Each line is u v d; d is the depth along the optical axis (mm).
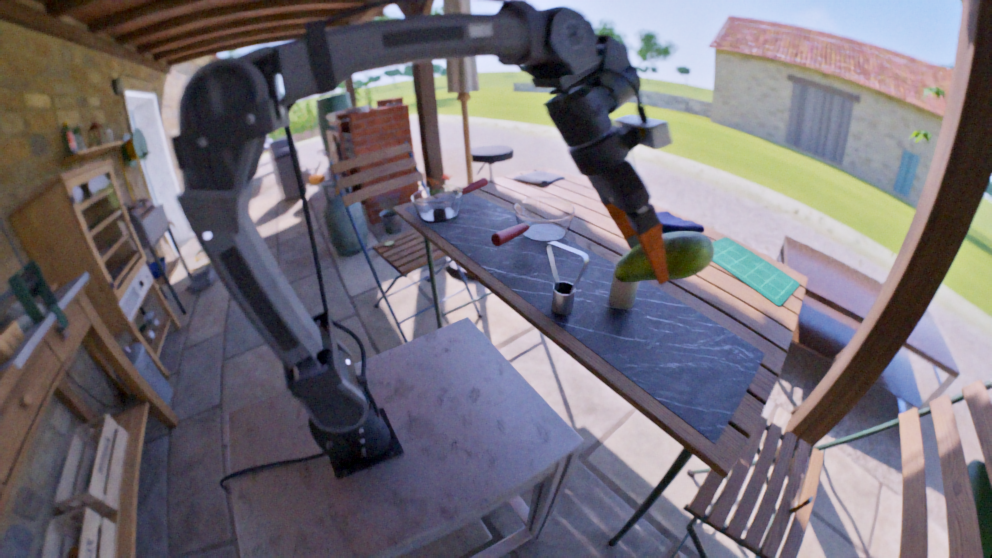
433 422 407
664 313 535
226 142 136
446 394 446
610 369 448
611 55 259
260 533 243
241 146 144
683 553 618
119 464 533
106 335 672
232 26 2112
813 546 429
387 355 514
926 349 460
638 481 874
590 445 1025
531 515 598
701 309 533
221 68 114
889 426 264
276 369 1369
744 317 498
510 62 241
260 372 1346
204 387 1221
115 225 1072
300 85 159
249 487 294
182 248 2917
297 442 367
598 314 550
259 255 203
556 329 528
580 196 1027
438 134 2451
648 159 4336
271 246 2583
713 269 639
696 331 487
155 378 1029
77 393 625
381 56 177
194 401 1134
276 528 255
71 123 716
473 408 424
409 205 1042
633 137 305
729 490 433
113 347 700
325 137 3864
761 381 374
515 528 795
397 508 302
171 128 2661
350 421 291
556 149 4788
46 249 517
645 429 1041
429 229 875
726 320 500
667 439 987
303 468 334
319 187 4047
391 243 1375
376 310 1741
